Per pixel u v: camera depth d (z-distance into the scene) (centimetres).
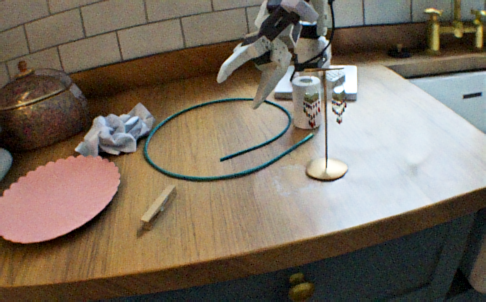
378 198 43.8
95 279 37.4
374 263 48.1
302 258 40.9
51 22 78.0
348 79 74.2
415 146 52.8
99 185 52.4
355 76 75.3
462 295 59.9
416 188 44.3
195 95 79.7
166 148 60.7
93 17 79.8
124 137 59.8
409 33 94.5
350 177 48.3
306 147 56.1
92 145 58.0
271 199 46.4
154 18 83.1
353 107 66.4
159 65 87.7
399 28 93.3
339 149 54.6
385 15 92.0
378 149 53.3
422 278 54.3
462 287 60.6
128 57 86.3
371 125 59.8
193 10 83.9
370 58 90.2
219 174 52.5
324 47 66.2
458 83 87.6
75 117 67.6
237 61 47.4
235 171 52.7
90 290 38.1
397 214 40.9
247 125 64.6
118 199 49.7
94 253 40.6
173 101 78.3
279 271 45.0
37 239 41.5
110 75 86.4
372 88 73.2
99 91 87.7
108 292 38.6
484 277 55.5
